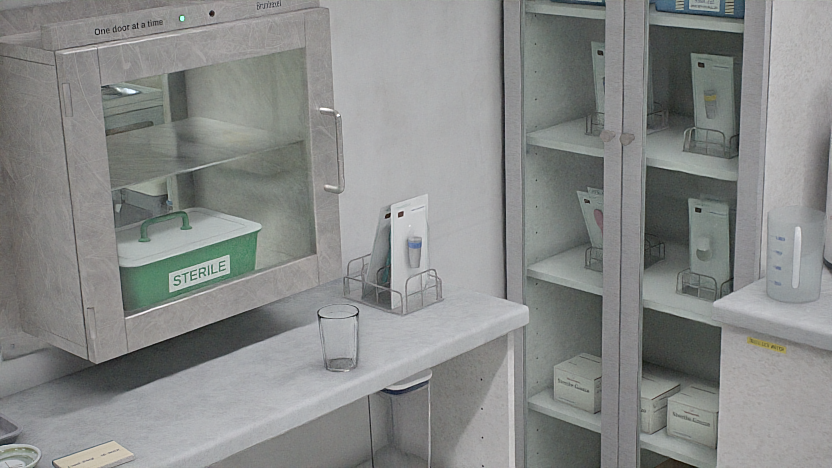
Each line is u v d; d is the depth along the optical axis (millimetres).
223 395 2263
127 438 2118
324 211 2434
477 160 3065
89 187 2065
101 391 2294
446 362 2785
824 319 2507
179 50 2139
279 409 2203
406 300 2591
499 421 2718
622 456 3077
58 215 2108
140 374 2358
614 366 3030
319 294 2720
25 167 2143
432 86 2912
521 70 3018
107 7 2285
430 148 2943
